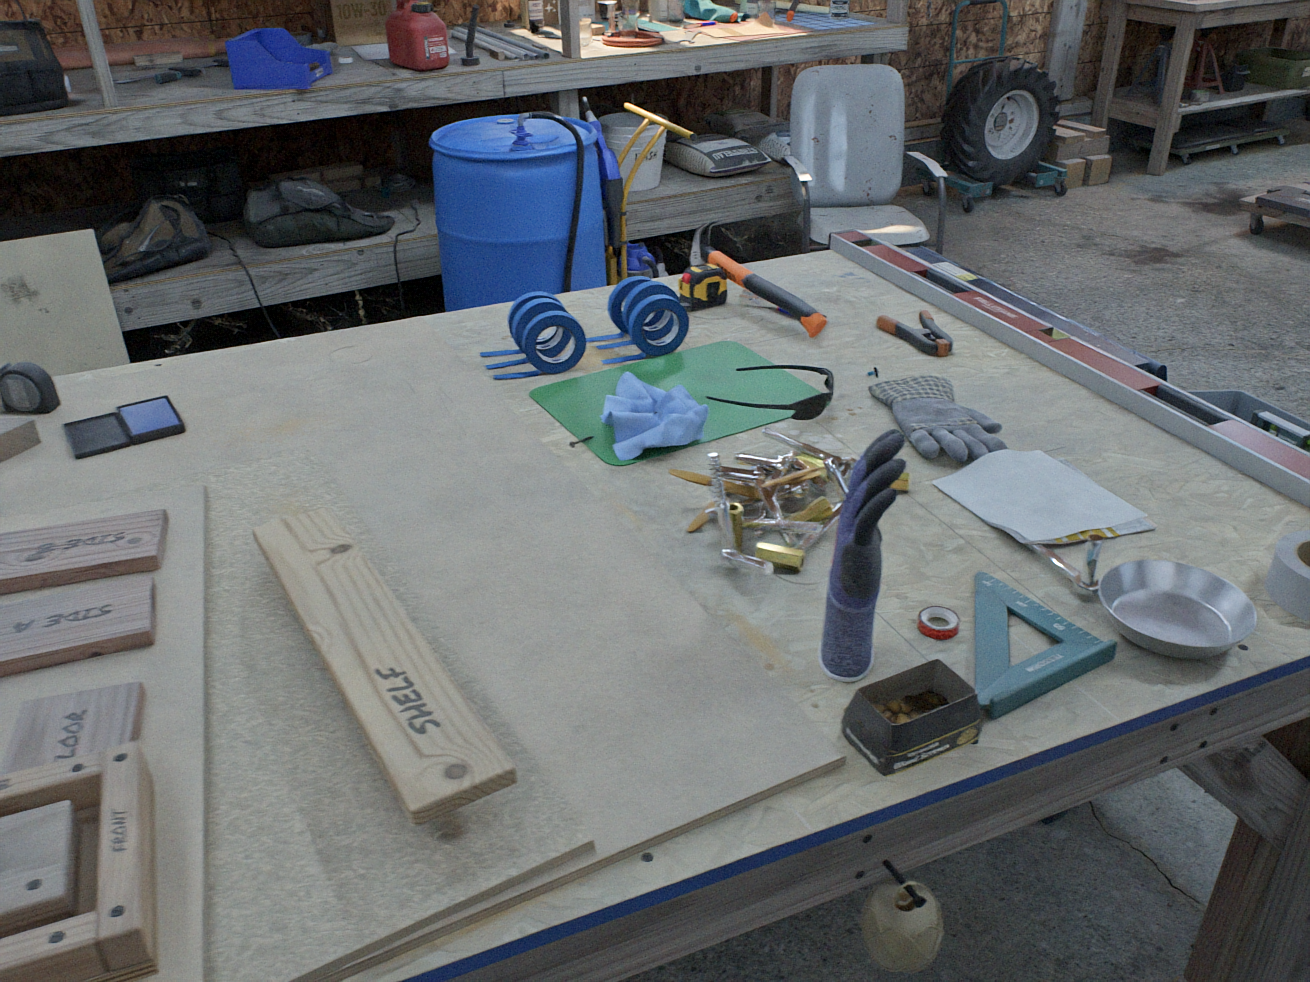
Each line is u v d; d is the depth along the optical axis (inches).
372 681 39.22
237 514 53.29
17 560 47.77
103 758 35.65
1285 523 52.65
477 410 63.44
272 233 151.06
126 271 140.87
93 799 35.51
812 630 46.27
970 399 64.61
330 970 32.13
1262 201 201.86
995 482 55.75
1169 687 42.83
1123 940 77.05
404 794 34.43
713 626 45.85
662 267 149.85
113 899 30.86
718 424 62.24
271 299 151.00
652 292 71.14
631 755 39.53
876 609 47.43
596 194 134.74
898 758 38.75
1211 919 62.91
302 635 45.11
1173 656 43.51
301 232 152.10
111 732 38.44
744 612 47.41
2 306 135.43
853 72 168.69
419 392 65.63
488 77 150.79
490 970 34.72
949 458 58.63
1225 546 51.07
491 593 48.12
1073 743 40.58
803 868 38.69
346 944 32.48
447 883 34.30
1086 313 175.56
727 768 38.90
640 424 59.43
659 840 36.53
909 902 40.15
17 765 37.14
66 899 31.21
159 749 38.75
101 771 35.28
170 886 33.66
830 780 38.96
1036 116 224.33
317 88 141.34
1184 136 255.30
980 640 44.82
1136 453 58.74
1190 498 54.74
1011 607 46.76
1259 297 180.12
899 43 178.68
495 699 42.21
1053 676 42.34
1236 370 156.42
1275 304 177.41
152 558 48.01
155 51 157.88
